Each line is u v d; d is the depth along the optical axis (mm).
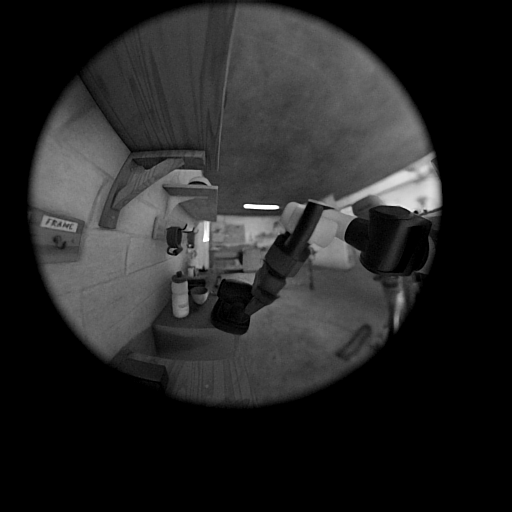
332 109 484
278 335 579
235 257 3488
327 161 1115
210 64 68
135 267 205
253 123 761
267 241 3990
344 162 1056
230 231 3839
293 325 669
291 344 431
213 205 644
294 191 2114
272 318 868
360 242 138
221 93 109
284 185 1866
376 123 385
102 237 119
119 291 125
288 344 440
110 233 141
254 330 705
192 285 528
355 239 153
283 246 177
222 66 72
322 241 148
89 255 82
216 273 872
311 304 942
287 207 202
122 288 137
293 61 261
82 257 67
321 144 873
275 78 390
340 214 229
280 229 4304
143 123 130
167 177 433
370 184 1502
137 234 238
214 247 3268
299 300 1127
